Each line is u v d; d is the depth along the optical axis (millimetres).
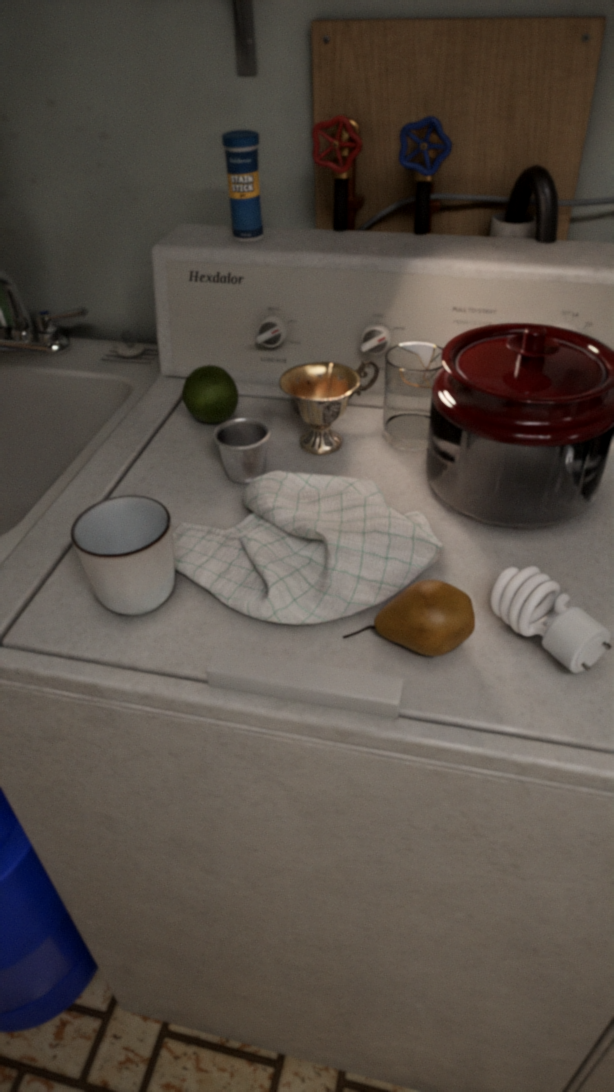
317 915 819
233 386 921
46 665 647
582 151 957
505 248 931
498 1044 938
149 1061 1202
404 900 748
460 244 948
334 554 677
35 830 856
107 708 652
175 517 806
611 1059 984
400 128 989
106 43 1025
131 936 1003
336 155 960
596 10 876
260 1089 1168
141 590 659
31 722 700
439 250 933
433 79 944
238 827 733
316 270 945
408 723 588
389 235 984
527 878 665
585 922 691
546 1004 827
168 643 664
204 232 1020
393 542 689
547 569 723
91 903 961
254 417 966
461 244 948
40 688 659
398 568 686
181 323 1021
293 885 786
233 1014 1113
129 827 792
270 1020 1090
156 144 1096
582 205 970
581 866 632
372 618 679
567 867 638
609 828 588
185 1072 1189
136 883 883
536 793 582
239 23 955
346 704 595
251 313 991
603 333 898
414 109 971
